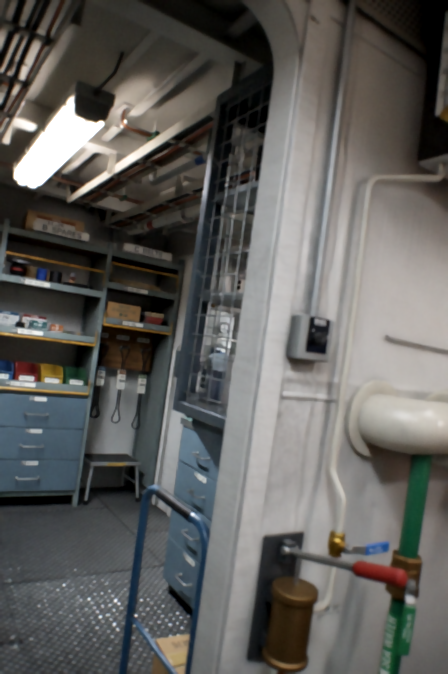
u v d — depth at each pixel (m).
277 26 0.960
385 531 1.157
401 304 1.139
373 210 1.073
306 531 1.020
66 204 3.882
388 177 1.032
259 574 0.954
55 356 3.904
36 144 2.267
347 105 1.016
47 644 1.984
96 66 1.810
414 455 1.044
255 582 0.956
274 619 0.917
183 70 1.655
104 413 4.145
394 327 1.130
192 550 2.353
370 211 1.068
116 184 2.628
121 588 2.537
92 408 3.831
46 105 2.196
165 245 4.358
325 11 0.961
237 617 0.927
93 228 4.008
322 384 1.020
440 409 1.019
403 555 1.032
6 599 2.265
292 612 0.898
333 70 0.990
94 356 3.645
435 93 1.071
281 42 0.972
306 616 0.904
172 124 2.231
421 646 1.269
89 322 3.863
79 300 3.981
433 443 0.994
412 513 1.031
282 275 0.938
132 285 3.866
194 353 1.269
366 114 1.047
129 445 4.280
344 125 1.014
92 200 3.014
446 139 1.034
